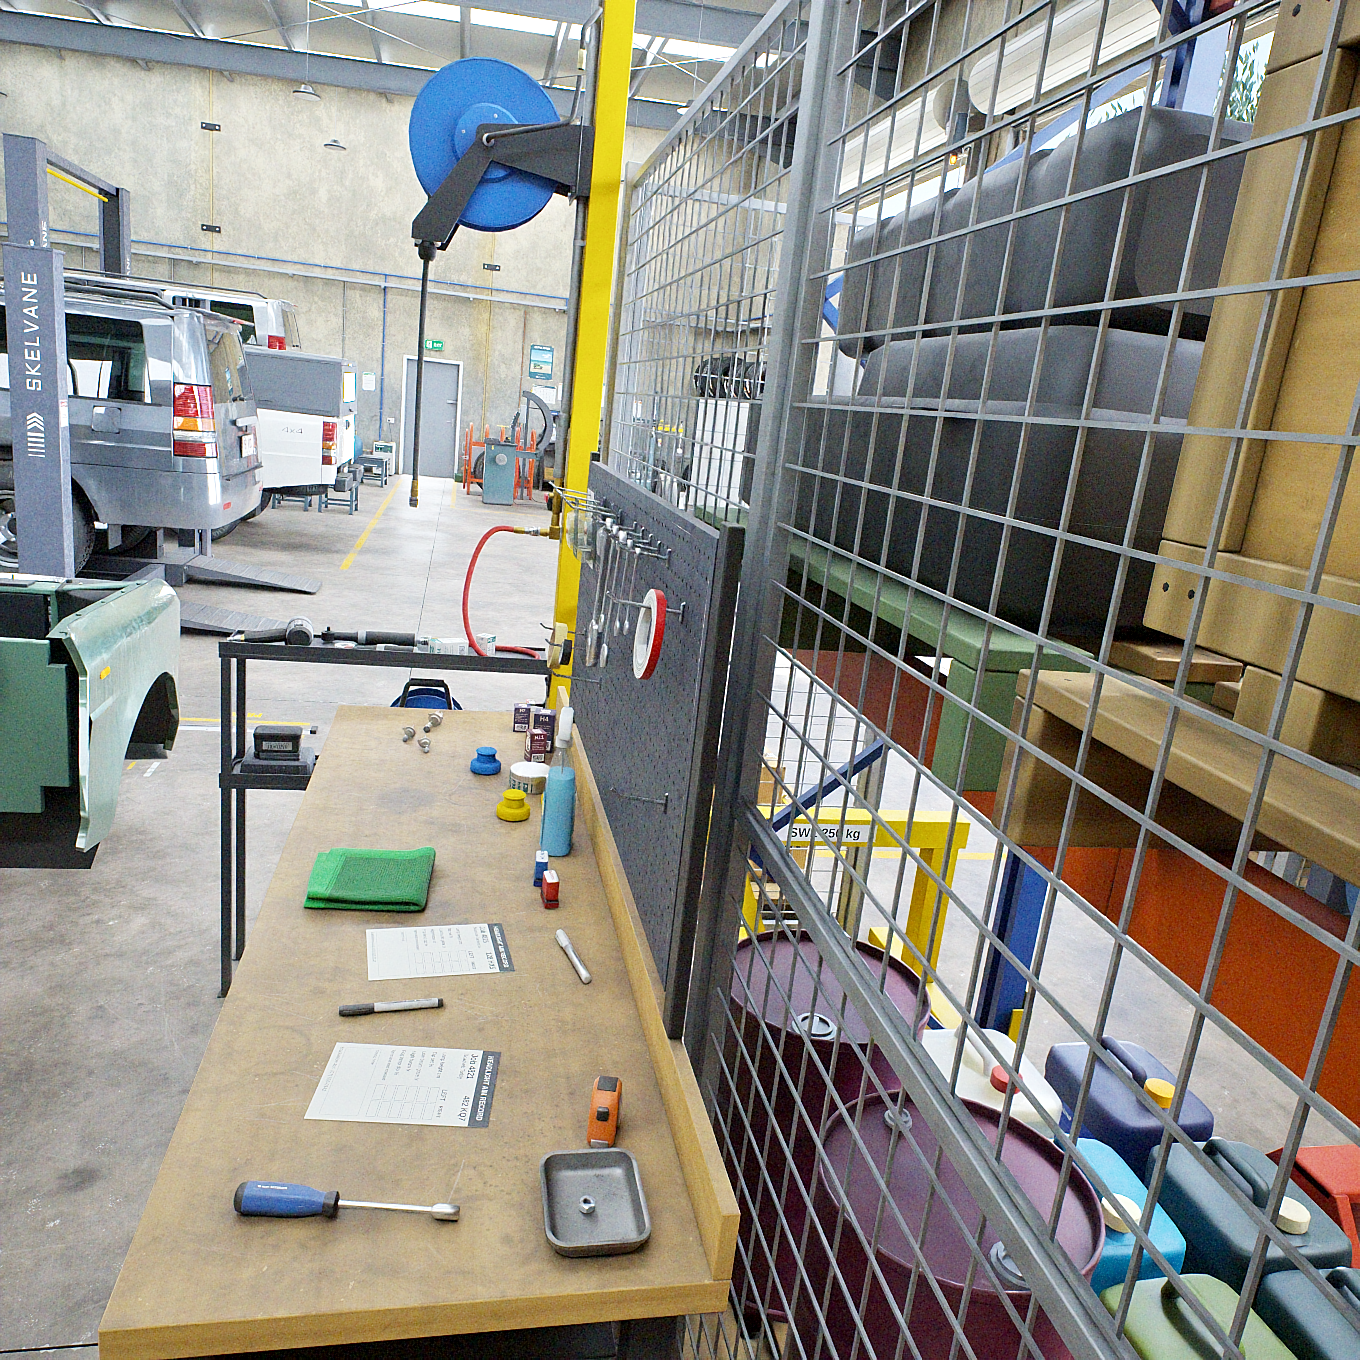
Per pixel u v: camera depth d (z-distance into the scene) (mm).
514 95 2502
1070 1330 648
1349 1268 1754
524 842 2010
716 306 1743
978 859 4513
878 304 1640
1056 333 1002
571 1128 1241
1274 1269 1763
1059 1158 1562
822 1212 1449
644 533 1642
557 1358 1134
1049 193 1137
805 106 1264
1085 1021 3323
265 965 1504
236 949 3122
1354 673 639
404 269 18152
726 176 18813
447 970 1542
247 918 3369
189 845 3822
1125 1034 3274
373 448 18828
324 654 2748
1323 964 756
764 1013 1313
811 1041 1778
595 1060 1373
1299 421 715
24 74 16325
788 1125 1829
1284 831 584
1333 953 748
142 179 17014
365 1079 1284
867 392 1412
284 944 1564
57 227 16953
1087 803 861
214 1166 1121
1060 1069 2243
